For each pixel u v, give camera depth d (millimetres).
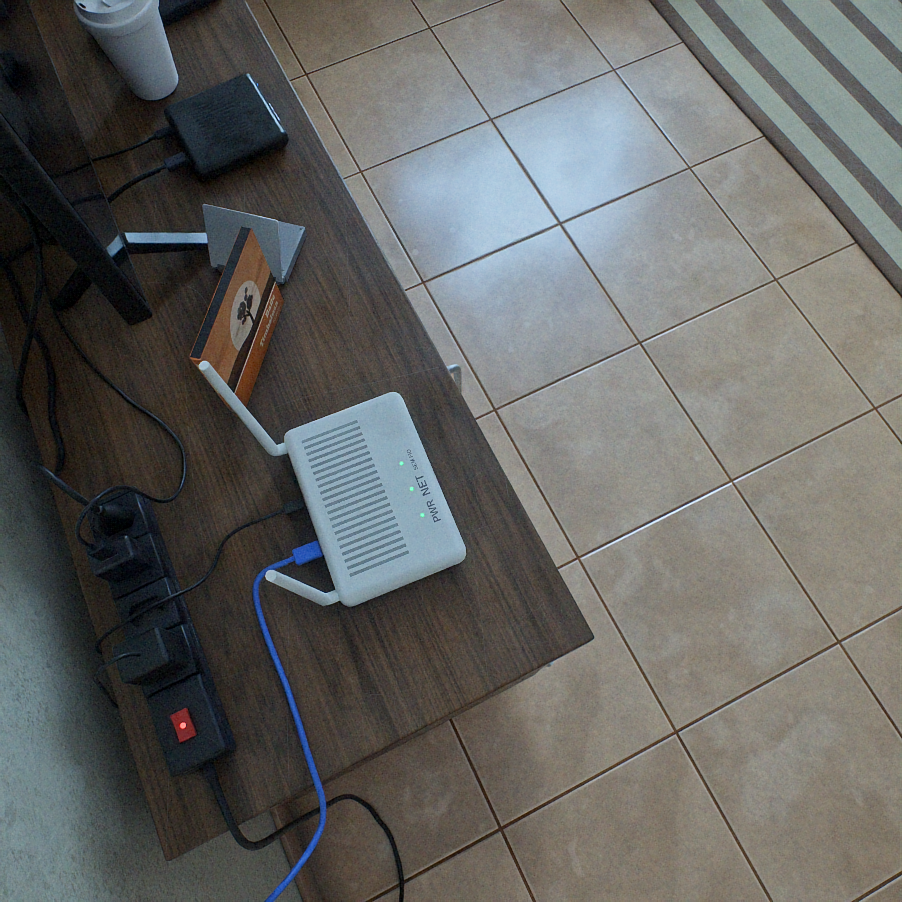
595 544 1307
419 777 1179
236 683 660
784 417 1385
